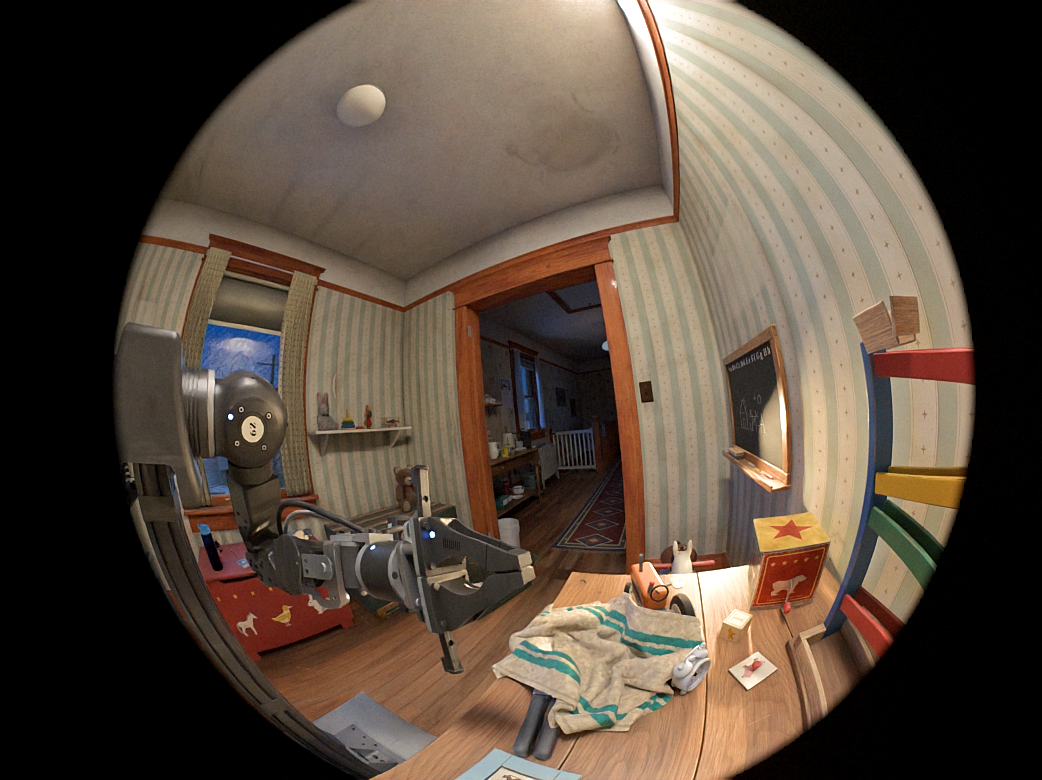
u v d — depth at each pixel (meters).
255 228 0.824
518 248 1.785
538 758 0.074
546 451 4.303
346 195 1.074
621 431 1.415
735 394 0.997
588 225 1.574
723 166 0.498
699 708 0.110
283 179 0.673
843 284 0.227
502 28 0.309
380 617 0.938
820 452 0.366
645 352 1.404
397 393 2.135
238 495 0.147
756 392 0.748
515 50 0.449
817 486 0.363
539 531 2.388
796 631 0.149
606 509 2.762
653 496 1.333
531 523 2.616
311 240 1.312
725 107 0.288
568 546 1.997
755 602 0.258
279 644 0.344
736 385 0.970
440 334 2.035
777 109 0.141
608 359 7.336
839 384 0.293
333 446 1.494
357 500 1.579
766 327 0.612
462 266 1.998
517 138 1.011
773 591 0.243
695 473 1.250
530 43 0.413
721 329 1.099
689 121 0.520
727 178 0.516
